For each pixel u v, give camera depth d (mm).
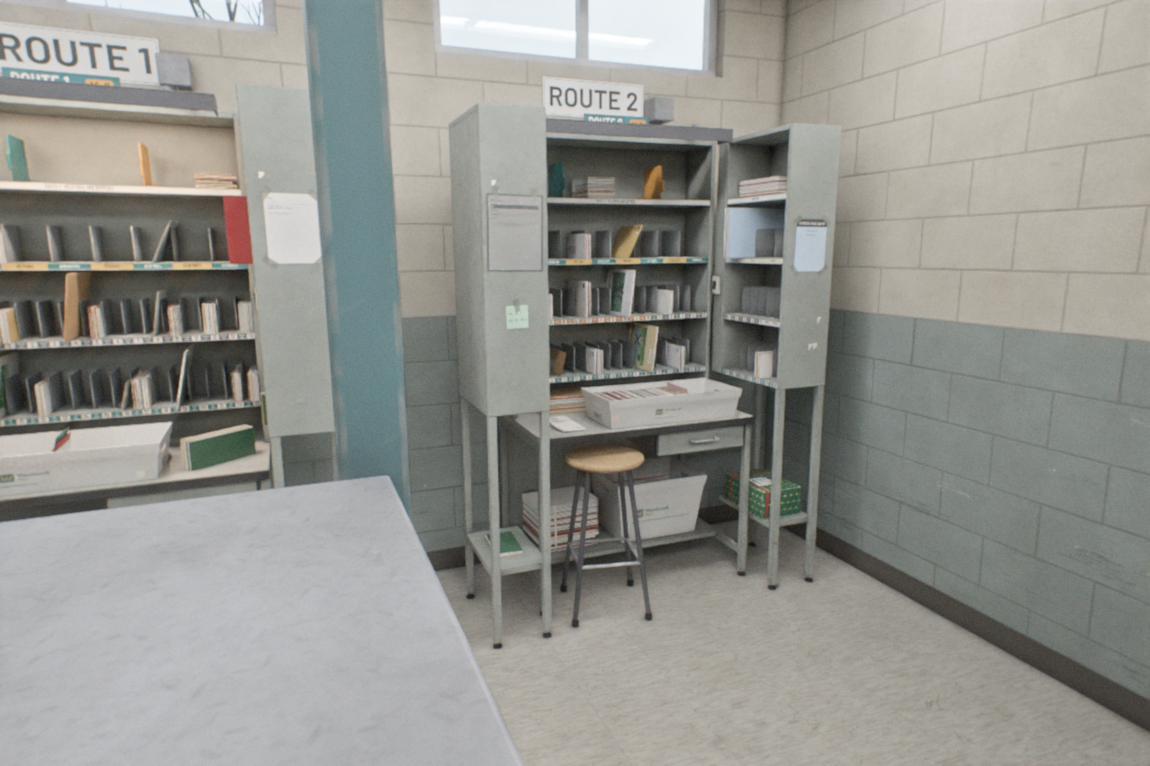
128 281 2766
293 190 2235
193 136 2765
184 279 2832
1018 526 2663
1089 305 2378
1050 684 2558
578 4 3307
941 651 2750
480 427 3391
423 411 3277
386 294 264
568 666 2648
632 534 3394
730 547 3423
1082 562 2465
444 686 142
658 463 3738
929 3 2856
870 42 3136
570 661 2679
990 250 2681
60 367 2735
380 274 262
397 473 277
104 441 2563
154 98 2321
